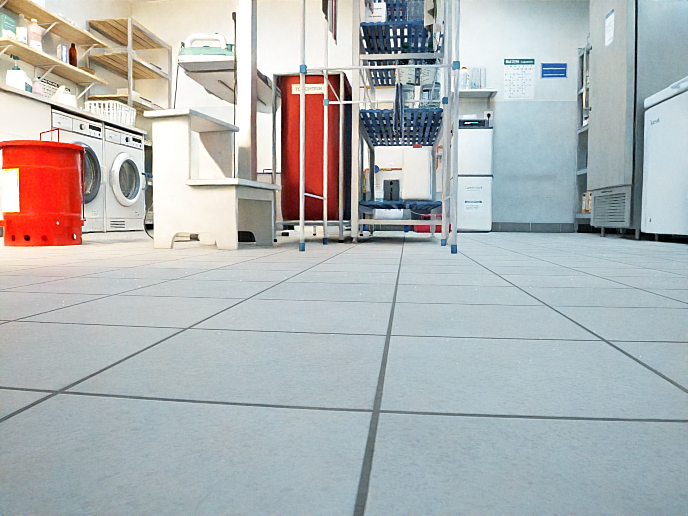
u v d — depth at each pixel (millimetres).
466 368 384
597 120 3645
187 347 441
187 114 1832
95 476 215
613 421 279
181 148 1862
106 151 4065
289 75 2457
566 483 212
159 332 498
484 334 500
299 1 5286
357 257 1526
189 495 202
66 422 272
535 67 5065
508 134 5142
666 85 3112
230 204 1828
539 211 5160
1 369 365
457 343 463
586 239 3254
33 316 568
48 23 4005
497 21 5075
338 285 871
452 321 565
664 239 3411
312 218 2520
